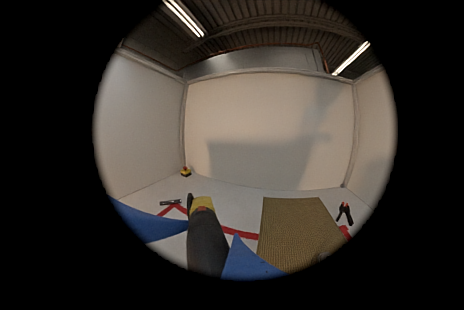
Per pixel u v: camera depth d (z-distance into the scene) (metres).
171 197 0.340
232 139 0.591
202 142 0.651
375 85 0.169
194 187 0.491
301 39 1.279
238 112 0.577
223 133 0.605
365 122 0.288
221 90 0.602
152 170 0.402
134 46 0.461
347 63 0.922
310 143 0.474
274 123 0.526
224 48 1.896
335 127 0.424
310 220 0.235
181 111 0.668
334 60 1.479
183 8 0.380
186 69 1.281
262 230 0.235
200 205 0.090
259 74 0.536
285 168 0.514
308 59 0.746
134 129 0.301
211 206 0.092
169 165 0.554
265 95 0.533
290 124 0.503
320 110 0.451
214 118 0.619
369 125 0.255
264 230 0.234
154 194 0.304
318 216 0.241
